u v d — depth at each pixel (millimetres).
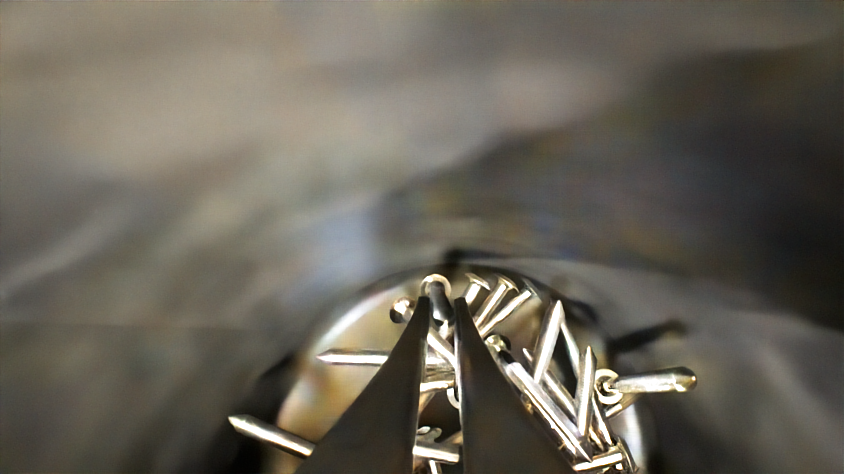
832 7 51
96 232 86
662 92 72
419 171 113
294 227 127
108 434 127
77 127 66
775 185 81
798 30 54
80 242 85
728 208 94
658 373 145
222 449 185
